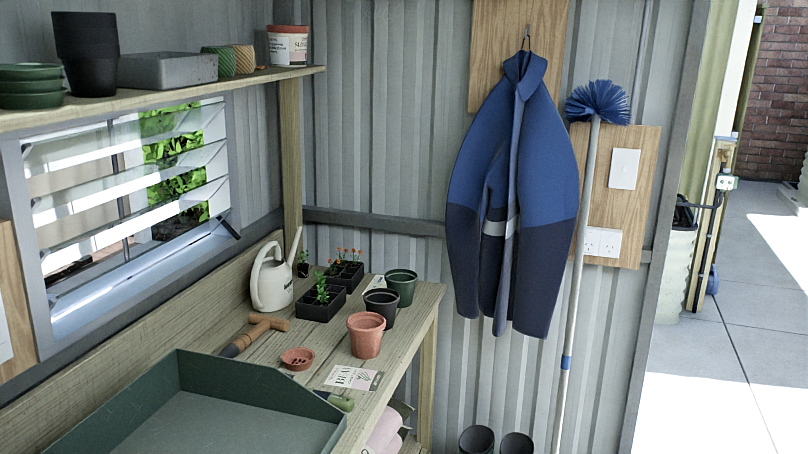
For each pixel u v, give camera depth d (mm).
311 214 2082
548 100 1664
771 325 3627
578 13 1703
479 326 2091
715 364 3195
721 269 4429
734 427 2703
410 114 1921
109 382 1305
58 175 3892
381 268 2116
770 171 6877
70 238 4043
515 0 1695
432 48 1854
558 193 1704
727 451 2550
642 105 1727
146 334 1403
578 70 1743
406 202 2015
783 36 6446
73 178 3982
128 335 1345
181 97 1221
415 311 1782
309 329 1665
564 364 1755
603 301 1941
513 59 1688
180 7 1505
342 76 1948
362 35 1903
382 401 1387
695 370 3135
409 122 1930
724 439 2623
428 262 2058
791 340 3462
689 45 1608
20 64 993
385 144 1977
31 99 925
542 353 2040
